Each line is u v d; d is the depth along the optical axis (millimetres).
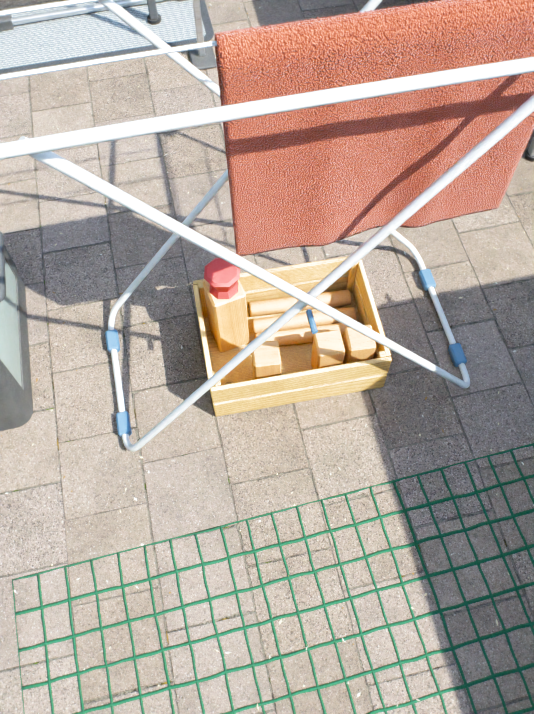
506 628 1227
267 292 1506
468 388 1453
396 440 1399
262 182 851
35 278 1593
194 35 1991
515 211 1680
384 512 1328
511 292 1567
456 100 800
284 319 1041
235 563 1285
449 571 1274
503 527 1313
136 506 1337
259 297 1518
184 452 1389
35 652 1212
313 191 883
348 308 1496
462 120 833
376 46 710
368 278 1587
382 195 935
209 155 1771
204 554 1293
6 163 1763
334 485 1355
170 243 1352
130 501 1342
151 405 1439
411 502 1337
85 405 1439
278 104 635
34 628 1231
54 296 1568
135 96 1877
